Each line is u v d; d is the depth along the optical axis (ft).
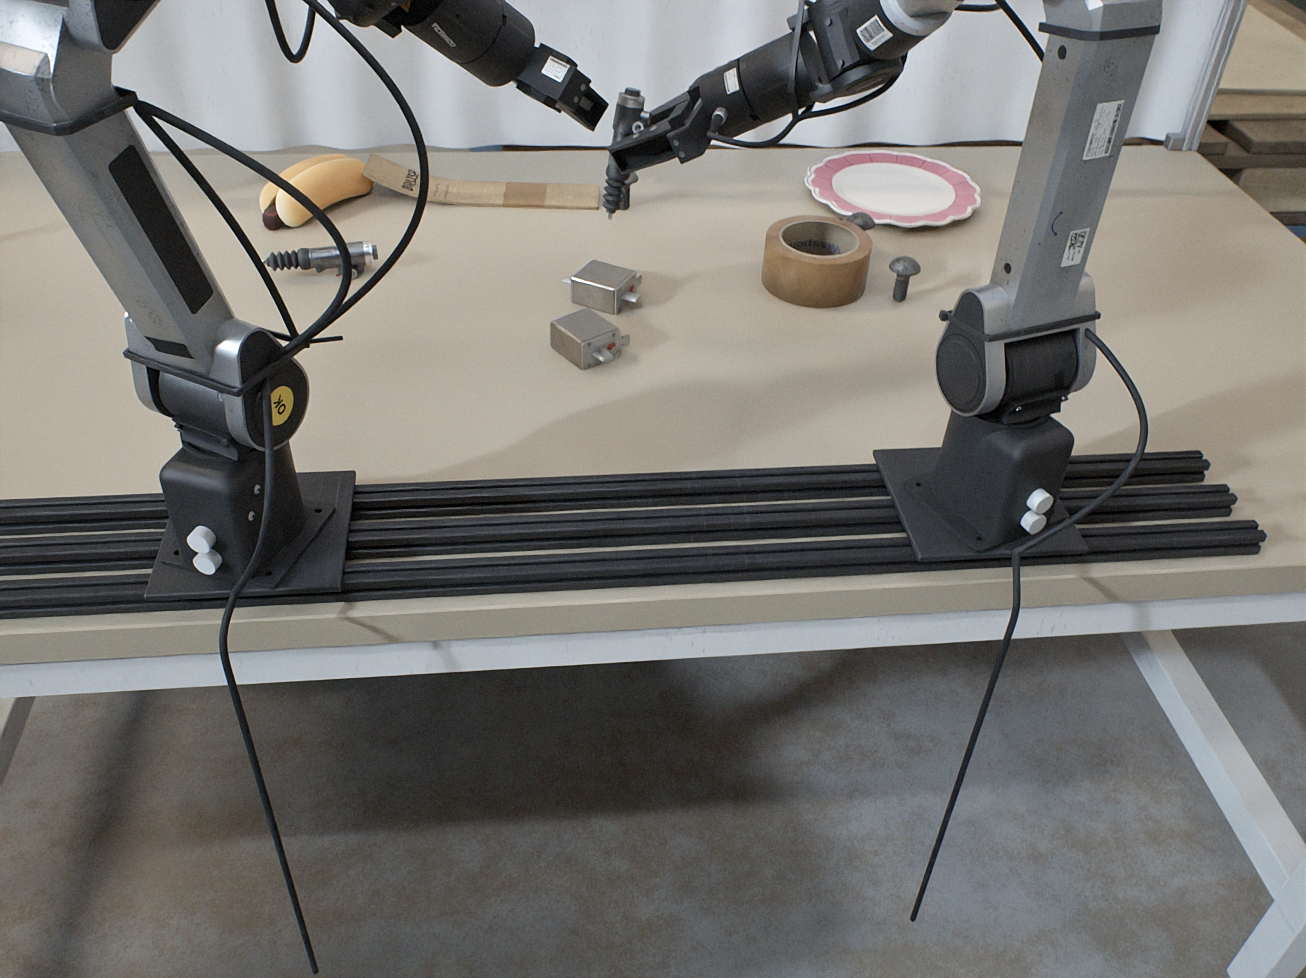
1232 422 3.352
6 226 4.017
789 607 2.769
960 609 2.842
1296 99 6.204
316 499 2.800
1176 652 5.137
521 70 2.789
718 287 3.859
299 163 4.129
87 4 1.720
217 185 4.328
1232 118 6.025
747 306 3.769
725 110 3.067
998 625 2.946
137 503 2.812
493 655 2.807
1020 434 2.627
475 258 3.955
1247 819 4.493
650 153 3.237
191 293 2.174
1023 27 2.686
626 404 3.310
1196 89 4.814
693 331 3.635
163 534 2.711
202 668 2.724
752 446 3.176
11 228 4.006
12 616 2.564
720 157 4.696
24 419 3.151
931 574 2.799
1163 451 3.228
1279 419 3.374
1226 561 2.876
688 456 3.130
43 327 3.517
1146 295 3.927
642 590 2.720
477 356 3.478
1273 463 3.204
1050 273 2.435
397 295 3.742
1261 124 6.003
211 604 2.608
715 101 3.071
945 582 2.781
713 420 3.265
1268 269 4.111
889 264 3.768
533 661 2.836
